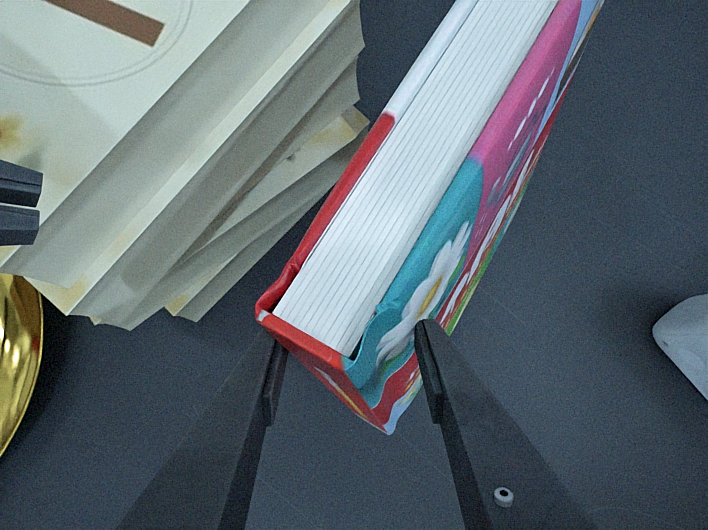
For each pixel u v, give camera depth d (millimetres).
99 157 155
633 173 356
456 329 342
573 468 325
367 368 108
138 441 336
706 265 344
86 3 162
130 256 201
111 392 342
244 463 86
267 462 331
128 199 185
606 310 341
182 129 184
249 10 169
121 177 174
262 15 179
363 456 330
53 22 161
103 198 174
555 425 330
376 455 330
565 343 338
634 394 331
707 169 354
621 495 322
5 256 151
